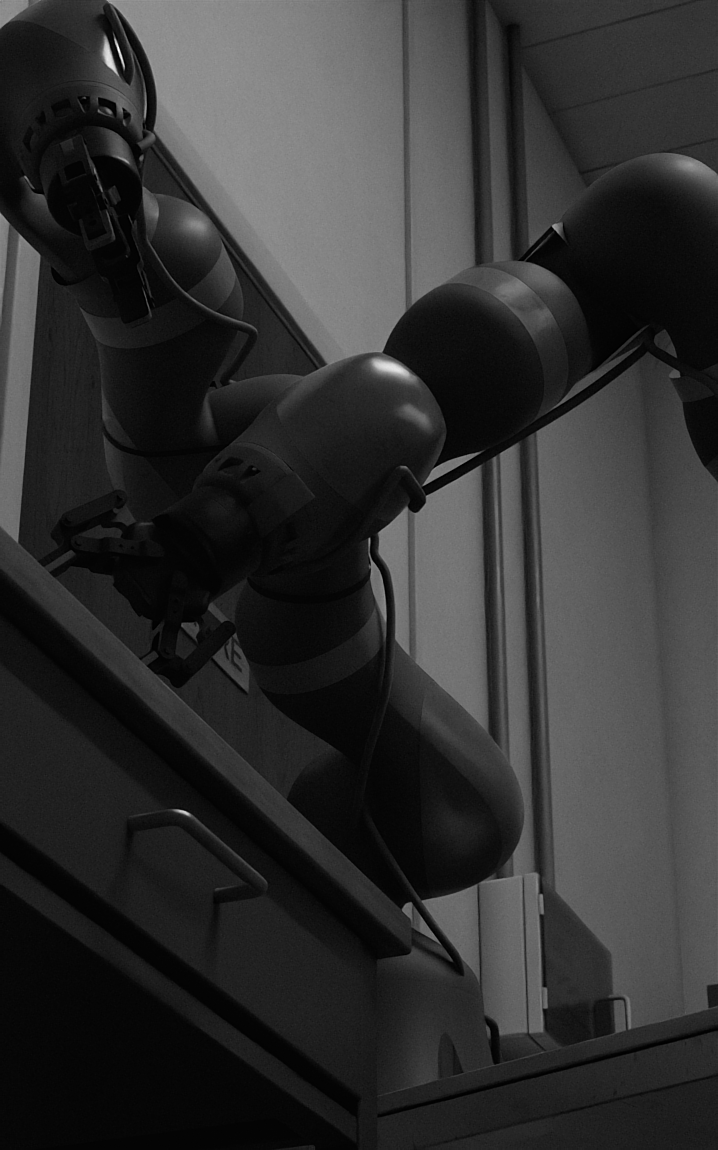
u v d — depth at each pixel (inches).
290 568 75.94
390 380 75.80
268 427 74.40
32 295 102.33
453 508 152.74
